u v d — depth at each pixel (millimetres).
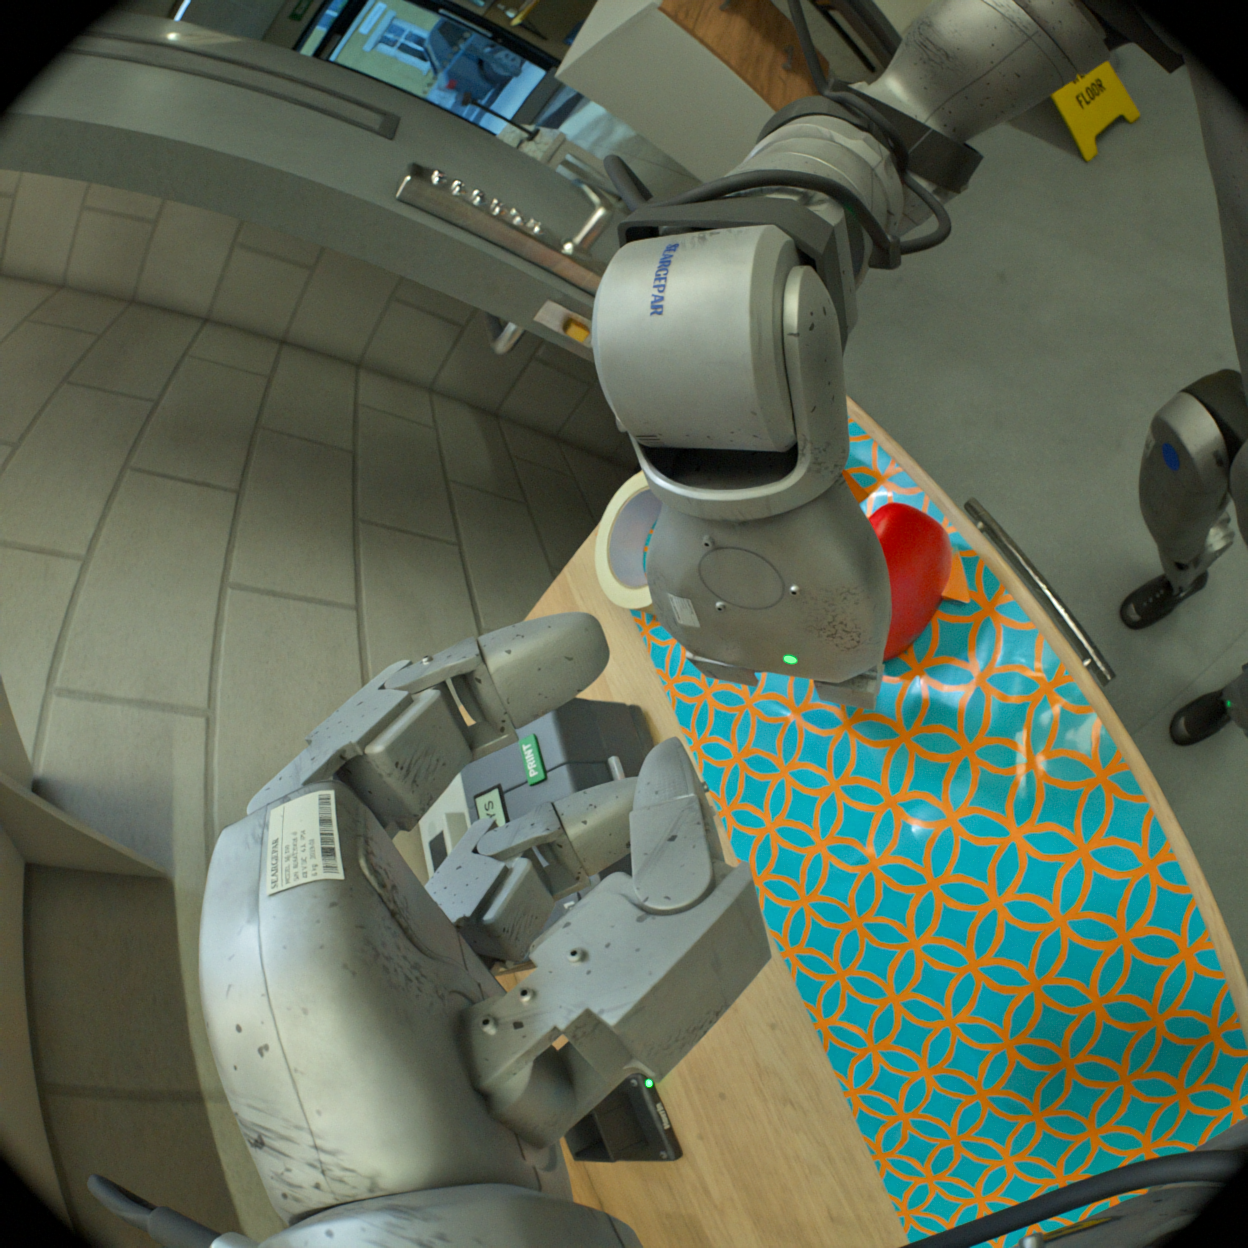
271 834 85
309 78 464
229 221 807
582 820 163
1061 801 228
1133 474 816
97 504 558
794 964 325
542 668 142
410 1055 59
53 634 435
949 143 154
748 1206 293
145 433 679
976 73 125
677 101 1261
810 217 119
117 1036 274
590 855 163
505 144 876
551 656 143
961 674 282
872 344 1309
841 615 170
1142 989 170
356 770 120
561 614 152
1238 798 594
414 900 97
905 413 1229
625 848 168
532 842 158
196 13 1110
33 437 517
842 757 330
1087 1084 172
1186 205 623
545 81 3514
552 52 3206
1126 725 795
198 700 533
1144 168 683
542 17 2895
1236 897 550
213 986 60
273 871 77
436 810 432
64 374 606
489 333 513
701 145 1451
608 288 116
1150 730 756
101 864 342
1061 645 243
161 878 395
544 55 3212
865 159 150
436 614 867
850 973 296
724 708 405
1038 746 243
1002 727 260
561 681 145
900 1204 217
